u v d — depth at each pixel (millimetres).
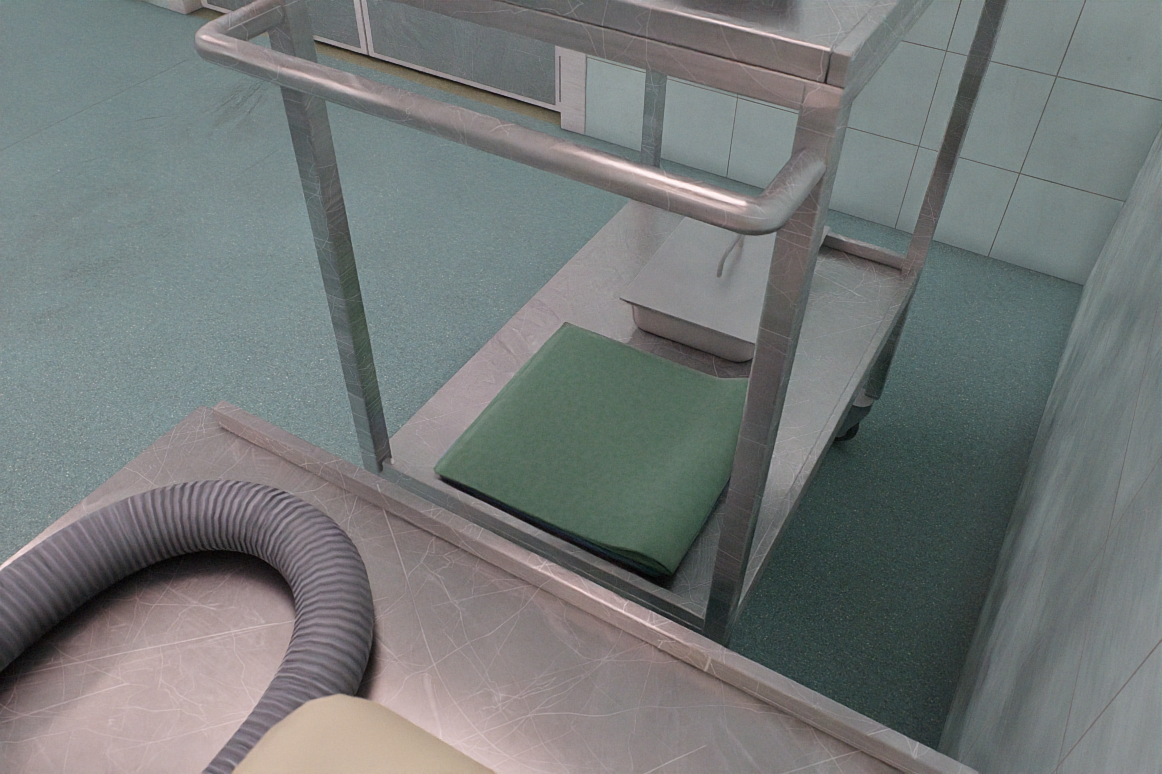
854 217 2086
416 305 1838
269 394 1652
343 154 2244
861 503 1497
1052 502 1075
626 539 973
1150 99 1656
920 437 1604
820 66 522
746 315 1196
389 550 659
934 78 1822
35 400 1632
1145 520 609
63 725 563
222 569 645
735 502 782
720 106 2093
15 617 572
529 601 631
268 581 639
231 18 674
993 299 1882
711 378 1166
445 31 2415
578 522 1000
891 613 1351
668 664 599
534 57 2324
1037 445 1520
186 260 1930
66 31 2711
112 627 611
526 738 562
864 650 1307
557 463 1062
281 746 302
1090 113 1719
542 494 1029
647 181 531
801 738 565
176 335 1762
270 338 1760
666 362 1188
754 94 553
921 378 1711
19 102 2402
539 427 1102
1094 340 1322
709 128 2140
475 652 603
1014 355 1761
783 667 1287
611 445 1083
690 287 1236
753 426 718
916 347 1773
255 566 647
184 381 1673
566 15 585
